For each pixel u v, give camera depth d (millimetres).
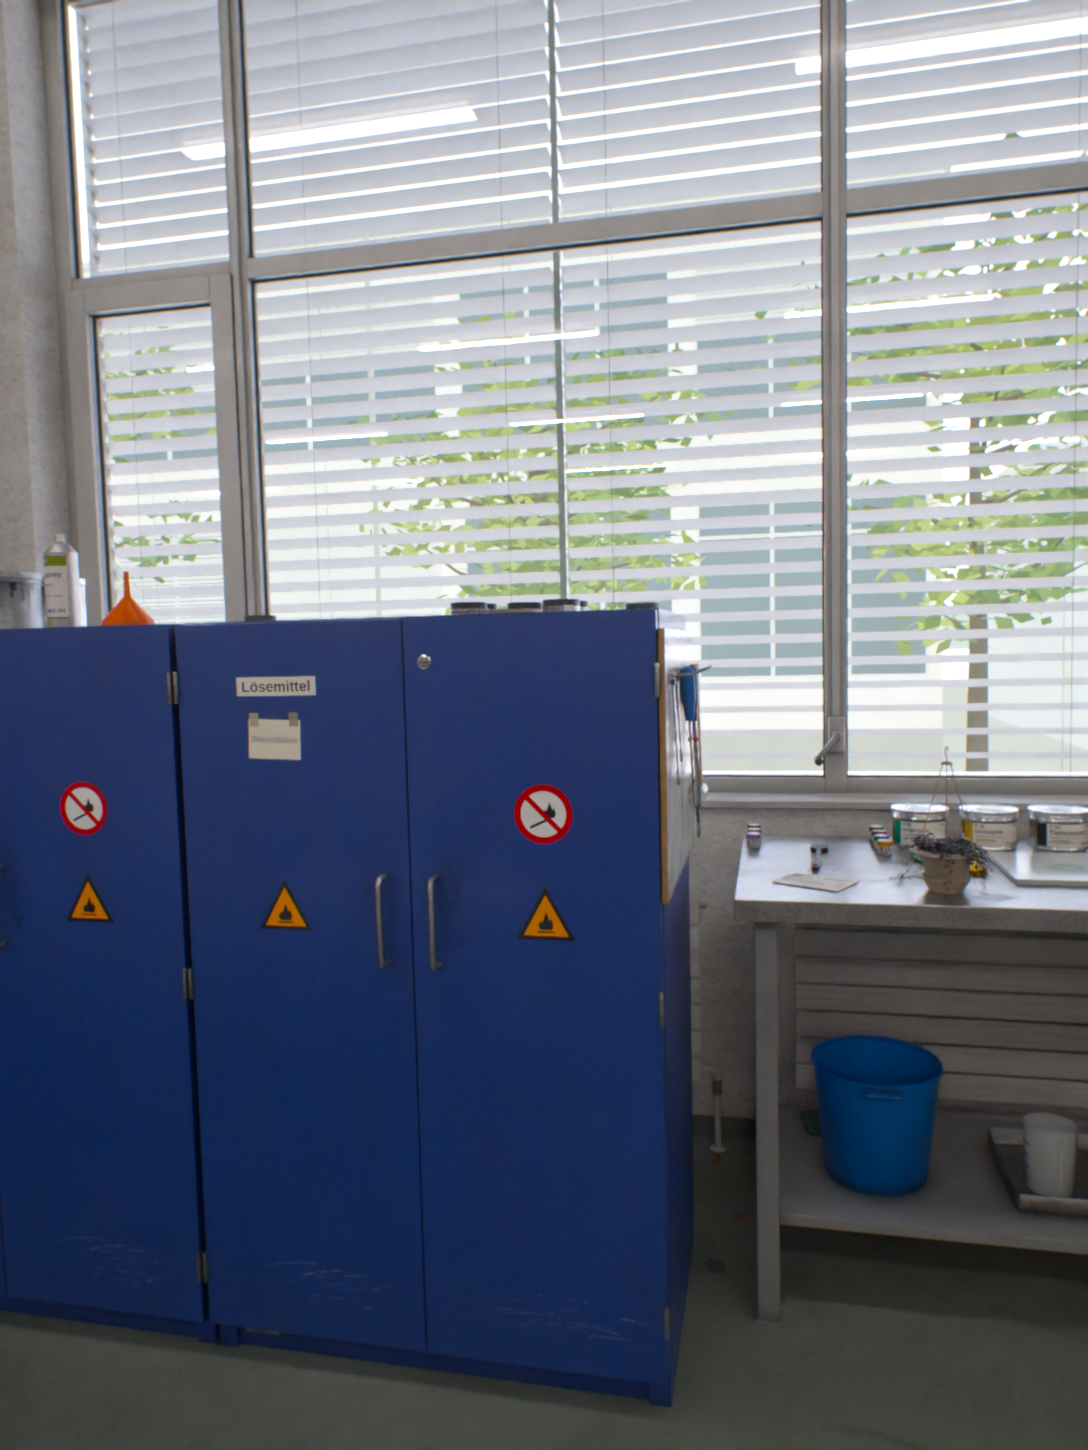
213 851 1938
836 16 2742
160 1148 2014
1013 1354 1983
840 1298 2164
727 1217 2479
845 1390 1898
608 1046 1798
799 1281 2225
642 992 1777
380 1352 1999
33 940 2041
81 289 3310
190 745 1932
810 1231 2412
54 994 2040
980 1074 2723
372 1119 1909
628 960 1778
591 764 1766
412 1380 1951
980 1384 1905
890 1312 2115
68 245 3307
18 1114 2081
